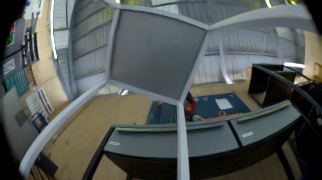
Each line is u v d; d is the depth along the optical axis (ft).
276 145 1.174
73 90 10.654
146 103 6.080
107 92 10.707
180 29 1.173
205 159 1.197
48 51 5.664
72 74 10.506
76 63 10.566
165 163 1.314
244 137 1.225
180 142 0.934
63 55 8.712
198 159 1.216
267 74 3.950
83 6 8.244
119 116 5.222
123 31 1.227
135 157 1.443
